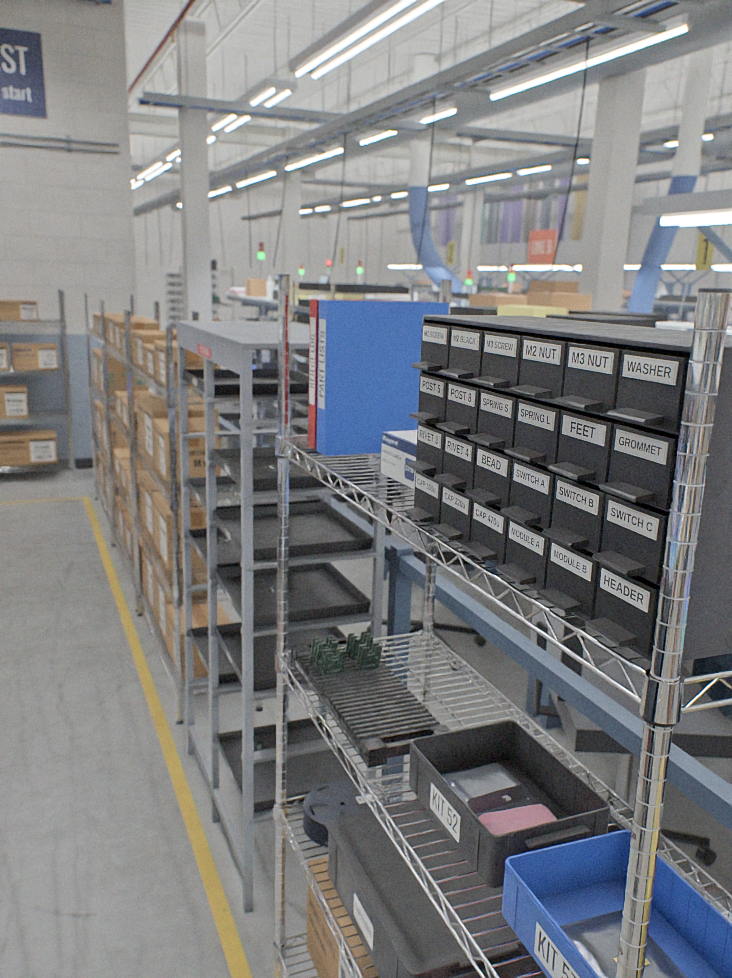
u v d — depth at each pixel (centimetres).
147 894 255.1
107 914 247.1
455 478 111.3
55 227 728.6
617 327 98.8
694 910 111.9
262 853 273.8
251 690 231.3
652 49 578.0
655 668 76.4
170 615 367.6
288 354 179.0
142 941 237.7
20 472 764.2
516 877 113.2
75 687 377.7
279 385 180.4
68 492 701.7
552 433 91.1
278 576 191.3
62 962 230.3
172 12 974.6
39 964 229.5
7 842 276.5
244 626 225.9
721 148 970.6
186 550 306.6
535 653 179.9
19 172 709.0
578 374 86.2
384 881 162.5
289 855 273.2
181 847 275.7
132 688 378.0
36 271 731.4
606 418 91.5
